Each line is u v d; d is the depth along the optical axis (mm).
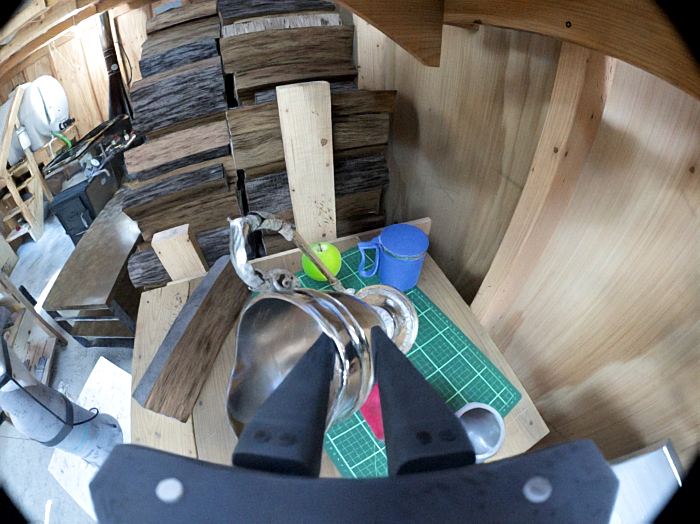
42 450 689
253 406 153
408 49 326
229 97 1052
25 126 1720
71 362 1142
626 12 80
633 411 214
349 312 145
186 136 710
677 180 142
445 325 466
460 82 448
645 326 210
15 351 739
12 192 1625
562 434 360
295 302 133
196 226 671
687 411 120
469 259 599
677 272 160
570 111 206
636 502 107
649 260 201
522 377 478
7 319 781
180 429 335
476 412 257
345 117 514
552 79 266
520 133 365
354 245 624
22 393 221
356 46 622
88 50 2147
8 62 1113
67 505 531
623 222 232
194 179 656
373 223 754
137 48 2541
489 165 460
